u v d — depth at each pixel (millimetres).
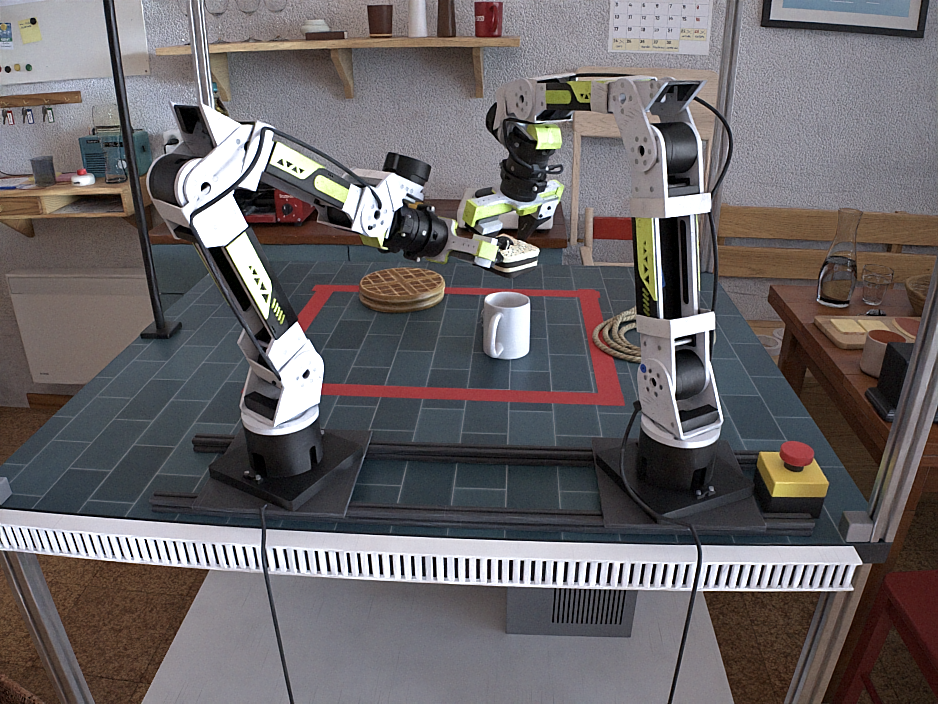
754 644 1764
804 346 1681
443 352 1296
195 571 2014
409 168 937
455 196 2352
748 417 1087
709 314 824
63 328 2566
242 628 1530
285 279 1643
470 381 1197
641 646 1485
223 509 854
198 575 1999
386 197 899
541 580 837
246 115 2282
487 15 1969
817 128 2168
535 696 1377
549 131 989
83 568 2008
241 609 1581
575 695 1377
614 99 801
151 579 1978
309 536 852
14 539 871
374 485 940
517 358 1273
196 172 680
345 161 2327
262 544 796
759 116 2169
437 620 1559
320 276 1658
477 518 852
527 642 1502
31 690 1611
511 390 1168
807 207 2277
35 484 930
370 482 946
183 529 860
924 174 2196
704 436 836
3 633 1767
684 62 2120
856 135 2166
